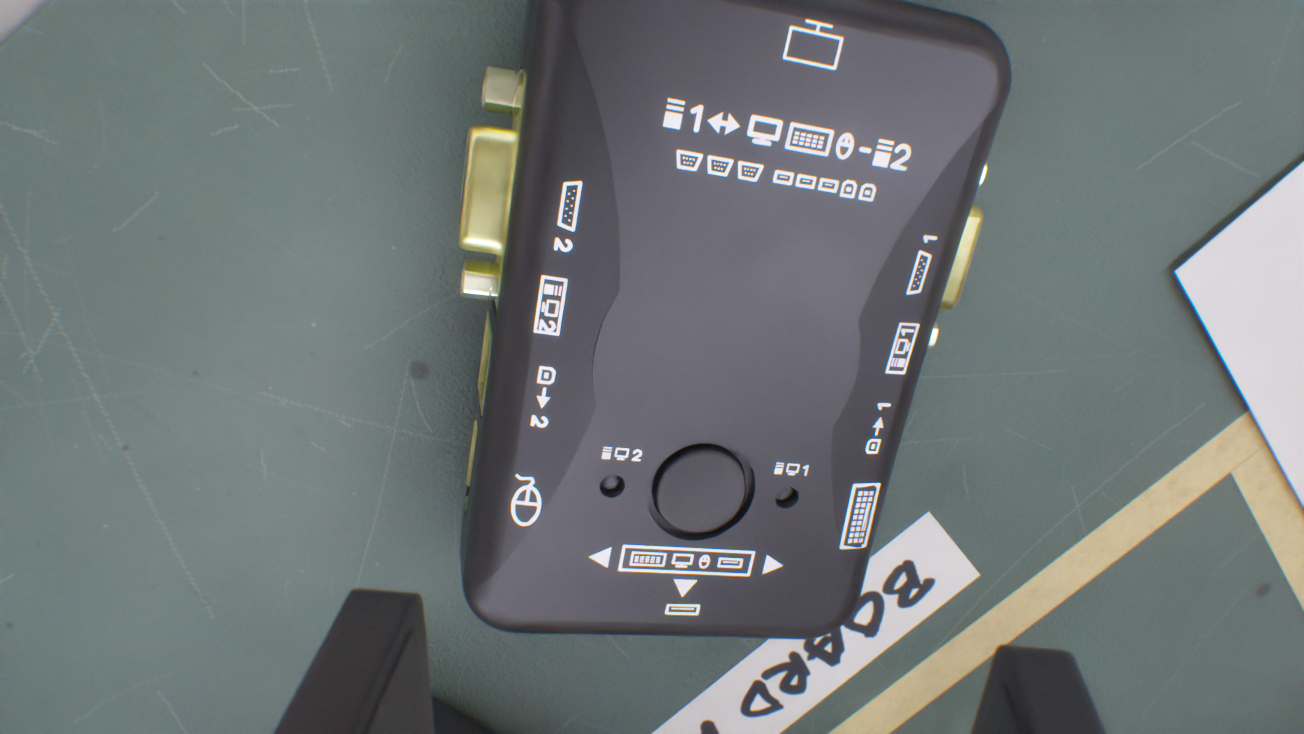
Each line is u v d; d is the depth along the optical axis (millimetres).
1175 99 157
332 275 138
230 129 128
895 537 178
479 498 130
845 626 183
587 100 111
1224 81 158
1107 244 164
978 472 176
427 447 151
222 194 131
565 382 124
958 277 140
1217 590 201
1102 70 152
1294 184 166
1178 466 186
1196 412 182
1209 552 197
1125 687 206
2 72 120
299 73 128
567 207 116
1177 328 174
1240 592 203
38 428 137
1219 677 212
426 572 159
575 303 121
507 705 173
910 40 117
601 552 134
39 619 148
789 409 132
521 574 133
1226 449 187
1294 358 181
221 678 158
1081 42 150
